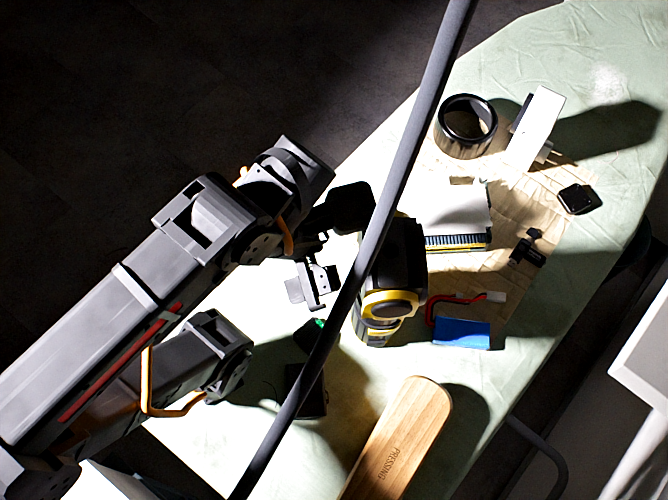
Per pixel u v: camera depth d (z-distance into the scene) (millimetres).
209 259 527
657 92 1162
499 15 2374
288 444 854
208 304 914
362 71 2201
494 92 1116
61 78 2043
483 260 991
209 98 2084
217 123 2053
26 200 1877
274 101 2111
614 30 1205
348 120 2120
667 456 944
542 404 1843
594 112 1127
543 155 1033
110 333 507
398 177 519
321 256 961
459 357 929
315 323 907
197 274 533
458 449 880
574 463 1342
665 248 2089
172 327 1792
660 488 890
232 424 855
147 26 2159
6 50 2056
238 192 562
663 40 1211
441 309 952
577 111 1123
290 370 876
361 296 765
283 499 828
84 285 1805
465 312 955
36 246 1829
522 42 1166
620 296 2004
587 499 1120
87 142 1971
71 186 1911
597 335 1945
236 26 2205
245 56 2163
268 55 2177
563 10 1209
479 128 1082
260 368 887
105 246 1855
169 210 537
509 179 1052
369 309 743
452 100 1037
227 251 539
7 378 490
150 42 2136
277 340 905
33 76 2033
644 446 1054
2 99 1989
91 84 2049
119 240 1867
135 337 514
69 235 1854
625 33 1206
